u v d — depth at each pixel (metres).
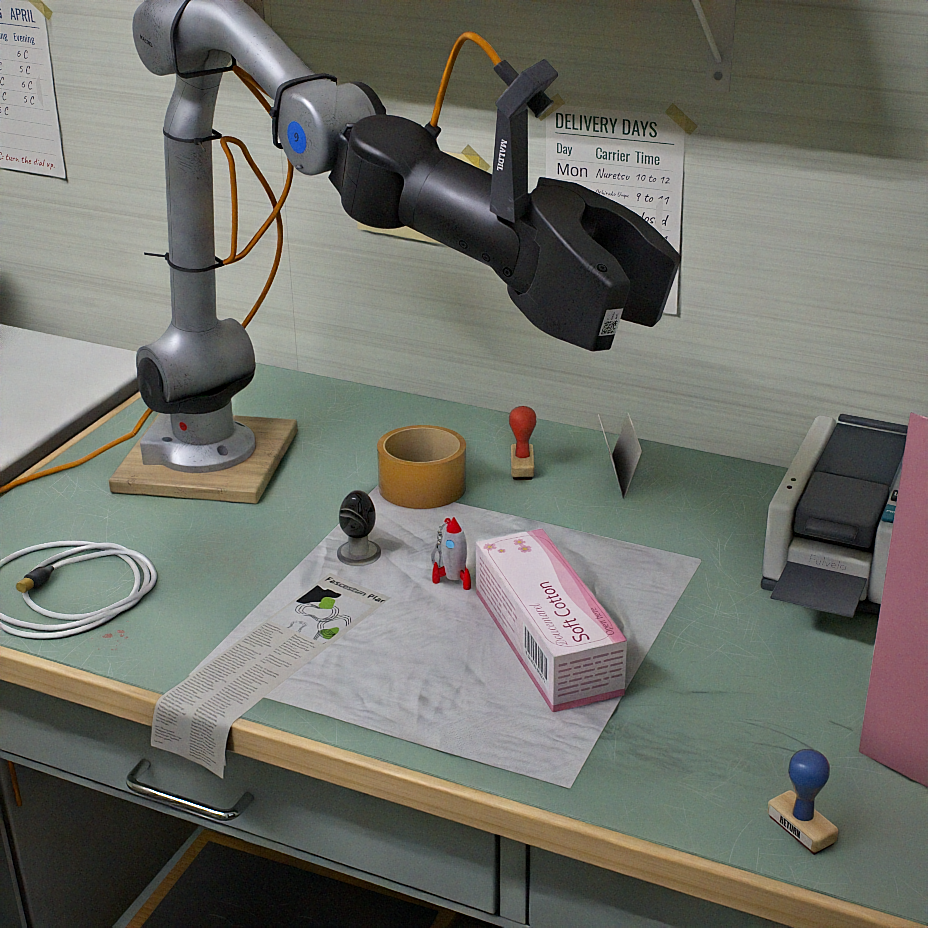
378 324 1.734
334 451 1.623
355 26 1.569
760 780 1.155
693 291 1.545
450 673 1.275
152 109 1.729
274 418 1.658
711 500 1.523
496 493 1.541
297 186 1.693
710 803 1.133
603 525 1.483
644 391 1.625
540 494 1.538
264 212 1.729
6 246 1.926
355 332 1.753
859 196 1.426
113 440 1.652
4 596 1.389
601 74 1.479
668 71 1.449
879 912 1.036
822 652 1.297
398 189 1.160
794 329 1.517
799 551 1.337
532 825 1.129
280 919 1.775
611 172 1.522
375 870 1.281
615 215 1.122
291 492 1.548
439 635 1.323
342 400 1.730
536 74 1.043
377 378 1.771
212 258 1.471
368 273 1.707
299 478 1.573
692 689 1.254
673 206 1.509
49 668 1.293
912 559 1.074
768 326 1.528
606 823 1.116
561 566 1.312
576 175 1.539
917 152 1.384
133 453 1.592
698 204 1.499
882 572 1.311
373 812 1.247
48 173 1.834
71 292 1.915
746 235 1.492
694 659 1.290
